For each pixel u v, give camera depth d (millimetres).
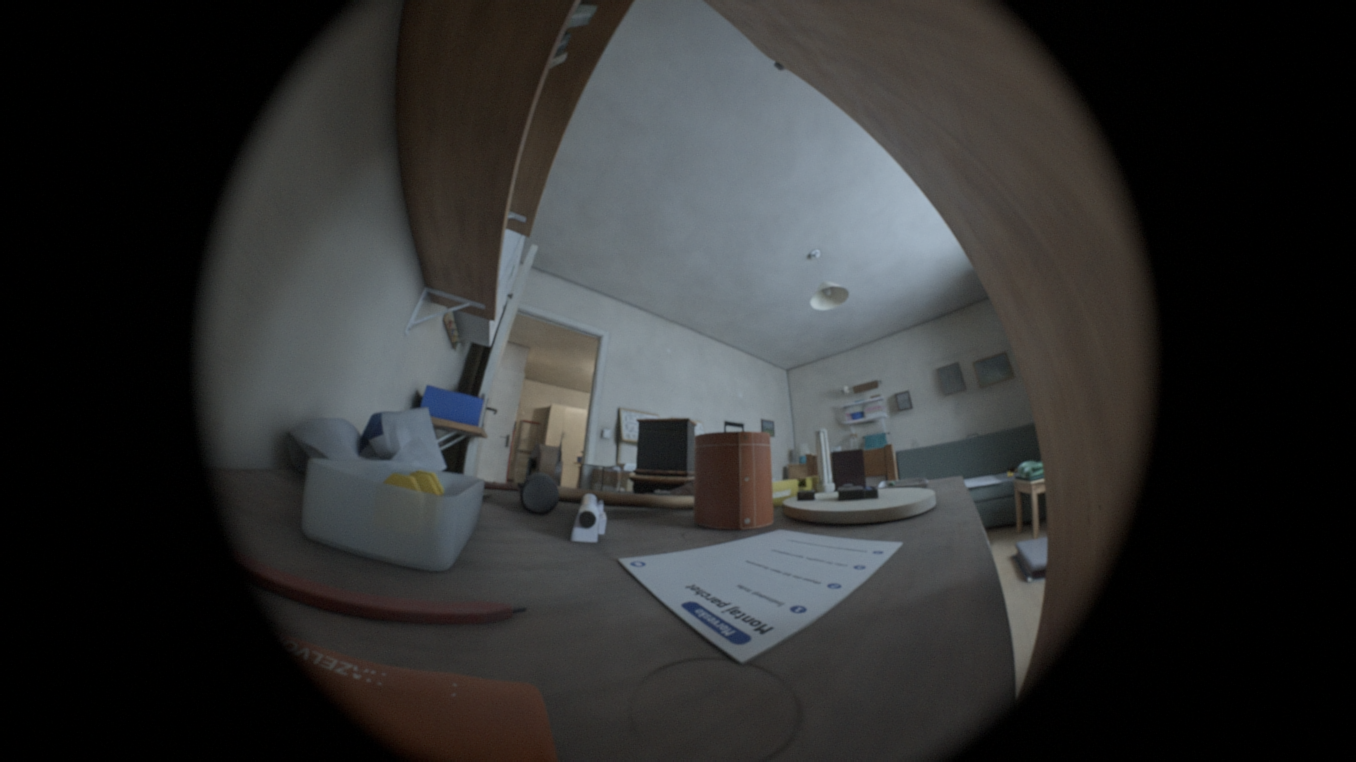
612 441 2304
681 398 2948
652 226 1904
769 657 69
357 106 102
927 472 2214
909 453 2452
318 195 115
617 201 1687
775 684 53
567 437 5422
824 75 219
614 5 254
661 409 2739
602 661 67
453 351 957
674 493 488
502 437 3283
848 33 86
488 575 117
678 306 2922
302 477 117
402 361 479
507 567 135
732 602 118
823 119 1055
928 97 71
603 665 64
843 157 1241
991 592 55
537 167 584
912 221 1545
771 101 1020
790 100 997
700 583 145
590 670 60
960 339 2391
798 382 4382
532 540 202
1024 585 434
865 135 1075
